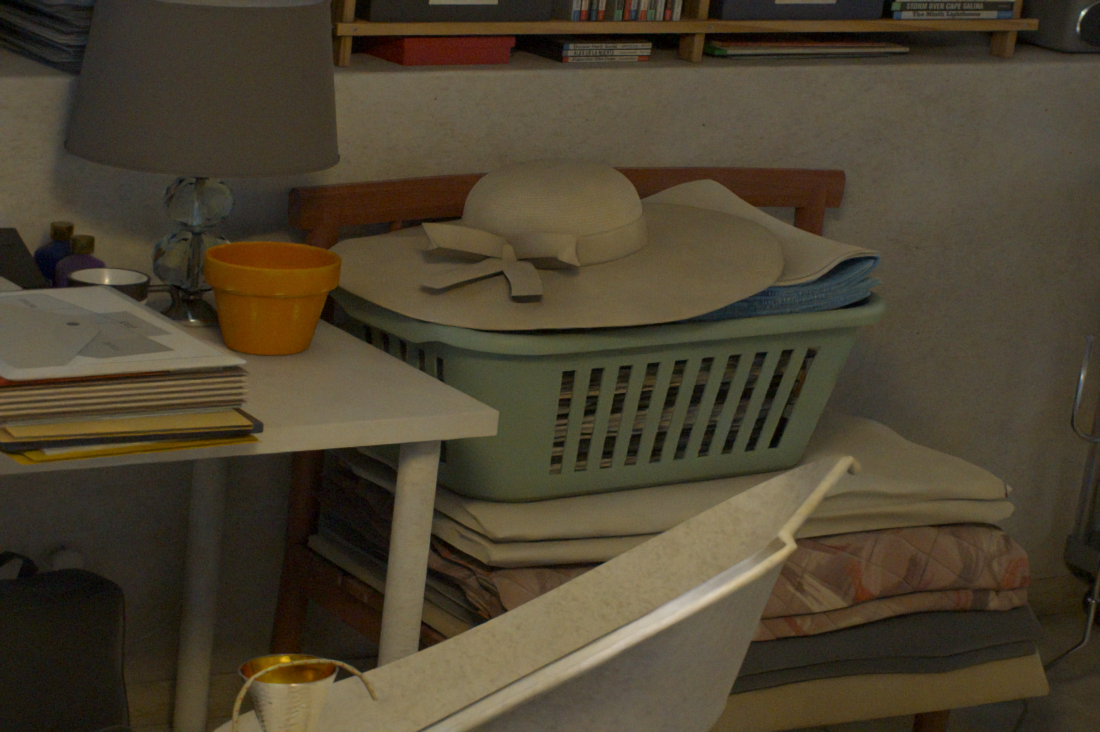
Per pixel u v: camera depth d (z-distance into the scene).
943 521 3.643
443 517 3.433
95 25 3.290
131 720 3.811
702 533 2.617
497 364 3.279
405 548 3.205
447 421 3.120
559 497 3.418
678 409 3.436
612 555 3.399
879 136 4.027
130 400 2.931
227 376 2.973
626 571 2.653
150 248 3.581
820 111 3.965
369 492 3.615
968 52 4.159
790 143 3.962
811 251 3.508
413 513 3.190
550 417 3.336
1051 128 4.161
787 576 3.494
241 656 3.863
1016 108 4.118
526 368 3.282
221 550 3.788
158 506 3.721
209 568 3.675
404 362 3.315
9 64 3.503
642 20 3.816
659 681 2.264
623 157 3.847
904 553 3.580
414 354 3.375
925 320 4.186
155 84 3.236
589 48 3.819
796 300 3.474
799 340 3.478
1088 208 4.248
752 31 3.891
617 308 3.286
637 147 3.852
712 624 2.262
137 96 3.246
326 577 3.674
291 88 3.272
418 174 3.715
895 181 4.068
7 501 3.620
